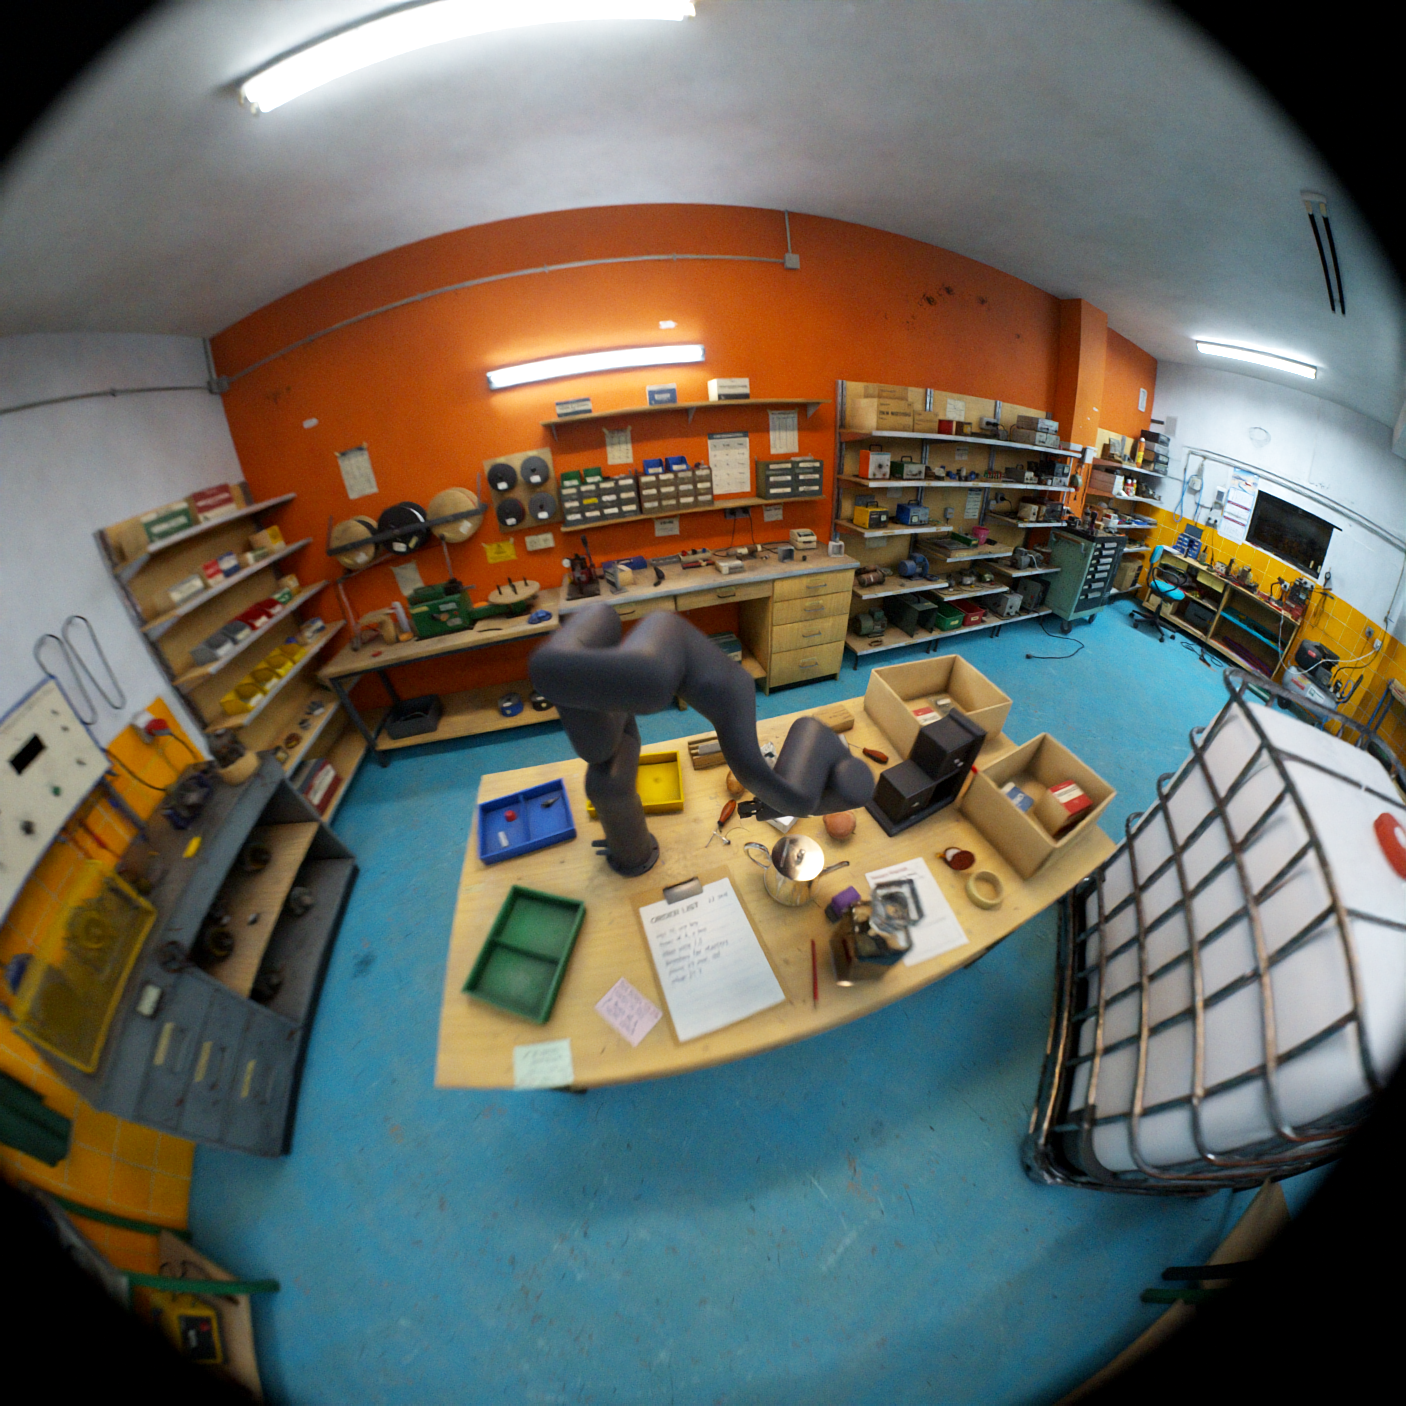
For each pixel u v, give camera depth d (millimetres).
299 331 1371
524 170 1000
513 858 874
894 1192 548
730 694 477
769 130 842
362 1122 745
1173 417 2148
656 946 679
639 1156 767
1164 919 539
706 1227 564
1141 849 776
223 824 930
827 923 676
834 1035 1020
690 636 476
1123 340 1953
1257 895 260
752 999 576
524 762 2332
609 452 2170
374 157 627
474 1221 541
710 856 842
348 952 1319
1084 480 2536
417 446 1917
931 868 724
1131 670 2253
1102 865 962
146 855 753
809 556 2320
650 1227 573
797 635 2390
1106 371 2147
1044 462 2376
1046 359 2098
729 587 2142
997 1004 939
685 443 2218
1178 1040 288
